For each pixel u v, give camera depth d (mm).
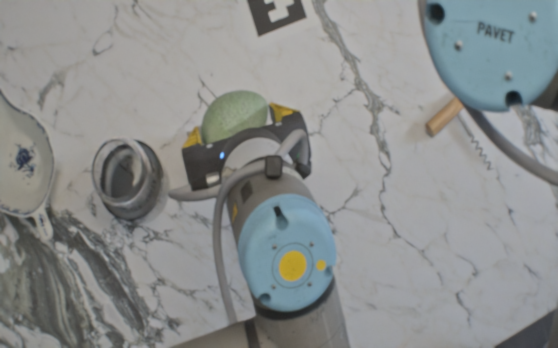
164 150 763
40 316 732
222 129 623
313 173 762
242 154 471
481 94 238
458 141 770
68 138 764
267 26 787
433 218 756
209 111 634
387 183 761
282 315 404
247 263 370
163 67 778
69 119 767
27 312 732
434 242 752
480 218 757
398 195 759
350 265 747
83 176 757
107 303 736
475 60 235
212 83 776
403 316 739
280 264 372
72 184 755
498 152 769
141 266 743
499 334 737
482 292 744
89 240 746
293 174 429
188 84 775
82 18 786
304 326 406
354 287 743
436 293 743
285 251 371
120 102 771
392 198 759
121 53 780
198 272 743
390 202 758
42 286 737
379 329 737
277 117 608
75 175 757
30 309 732
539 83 228
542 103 256
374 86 778
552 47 222
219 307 738
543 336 711
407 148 768
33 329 729
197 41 783
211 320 735
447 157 767
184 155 550
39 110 768
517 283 746
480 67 235
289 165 449
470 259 750
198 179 523
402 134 770
